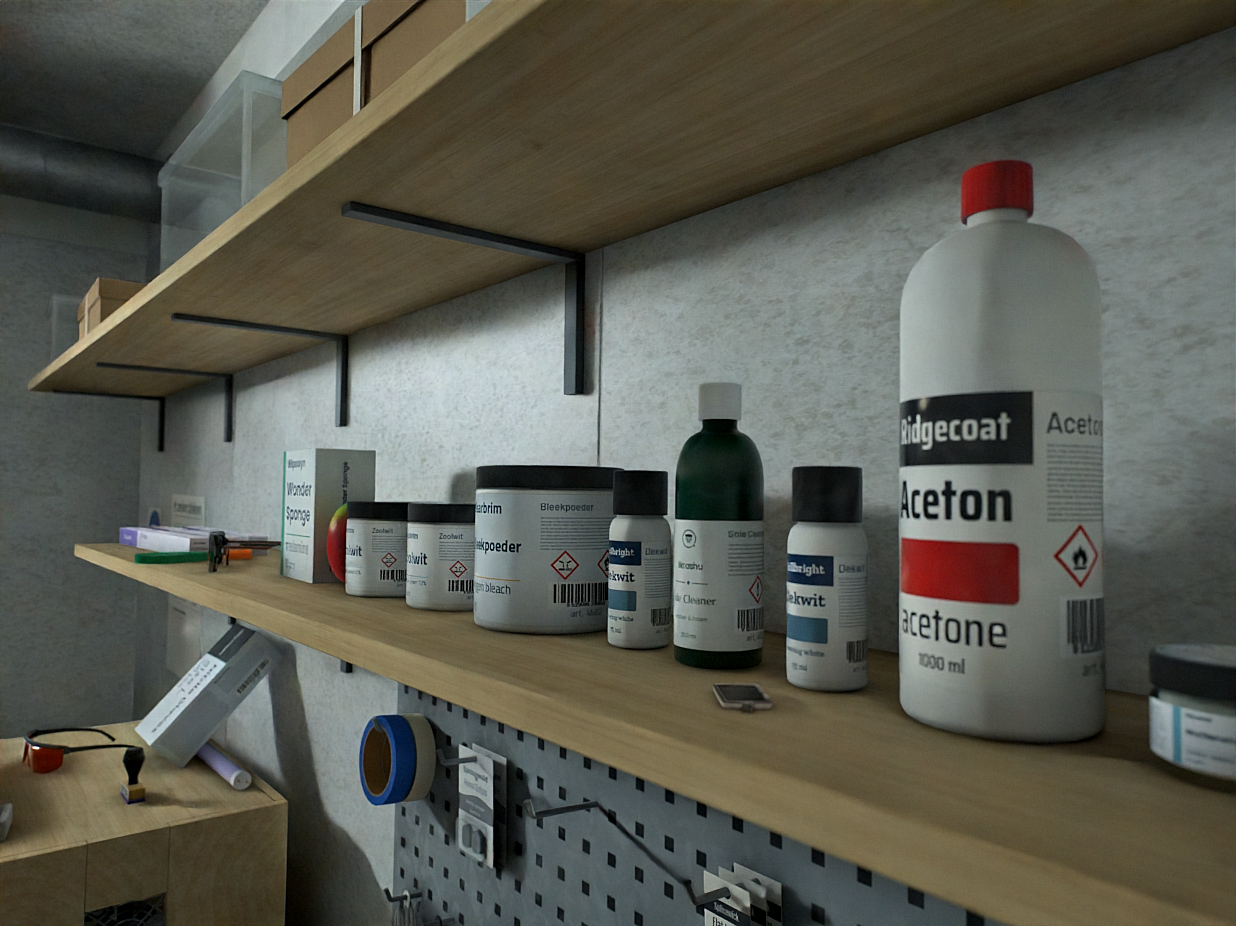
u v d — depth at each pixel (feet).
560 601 2.083
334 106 2.425
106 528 7.951
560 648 1.905
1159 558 1.526
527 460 3.083
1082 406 1.226
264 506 5.319
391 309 3.750
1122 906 0.764
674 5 1.407
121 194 7.213
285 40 5.362
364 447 4.187
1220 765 1.019
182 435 6.942
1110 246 1.604
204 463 6.410
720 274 2.372
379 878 3.904
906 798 0.982
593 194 2.287
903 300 1.369
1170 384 1.521
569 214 2.451
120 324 4.182
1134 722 1.339
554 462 2.954
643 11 1.425
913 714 1.311
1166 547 1.518
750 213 2.294
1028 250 1.230
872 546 1.973
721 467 1.691
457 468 3.474
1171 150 1.533
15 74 6.692
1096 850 0.847
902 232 1.939
